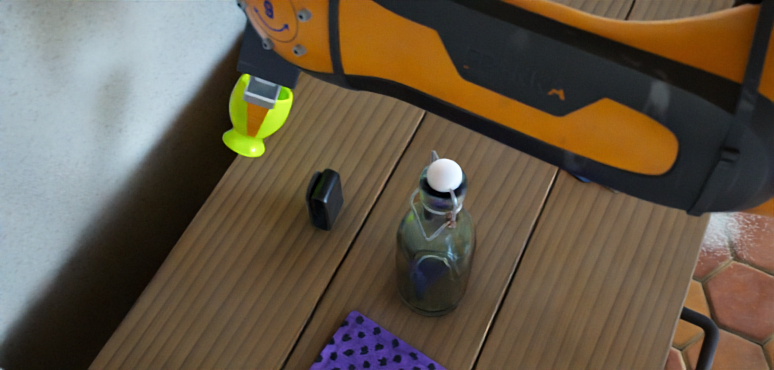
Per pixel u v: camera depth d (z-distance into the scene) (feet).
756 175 0.865
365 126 2.536
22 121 1.994
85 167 2.316
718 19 0.891
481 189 2.423
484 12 0.930
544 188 2.427
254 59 1.753
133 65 2.337
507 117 0.996
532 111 0.963
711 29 0.881
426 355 2.158
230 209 2.380
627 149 0.922
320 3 1.030
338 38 1.052
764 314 4.988
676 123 0.865
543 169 2.461
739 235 5.262
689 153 0.879
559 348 2.172
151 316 2.208
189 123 2.786
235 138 2.181
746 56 0.852
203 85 2.773
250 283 2.260
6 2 1.795
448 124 2.543
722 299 5.034
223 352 2.158
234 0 2.735
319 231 2.345
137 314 2.211
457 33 0.956
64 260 2.408
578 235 2.347
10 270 2.187
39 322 2.422
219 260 2.295
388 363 2.134
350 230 2.348
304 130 2.526
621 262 2.304
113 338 2.176
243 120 2.110
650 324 2.210
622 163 0.943
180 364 2.141
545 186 2.430
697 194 0.915
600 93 0.894
